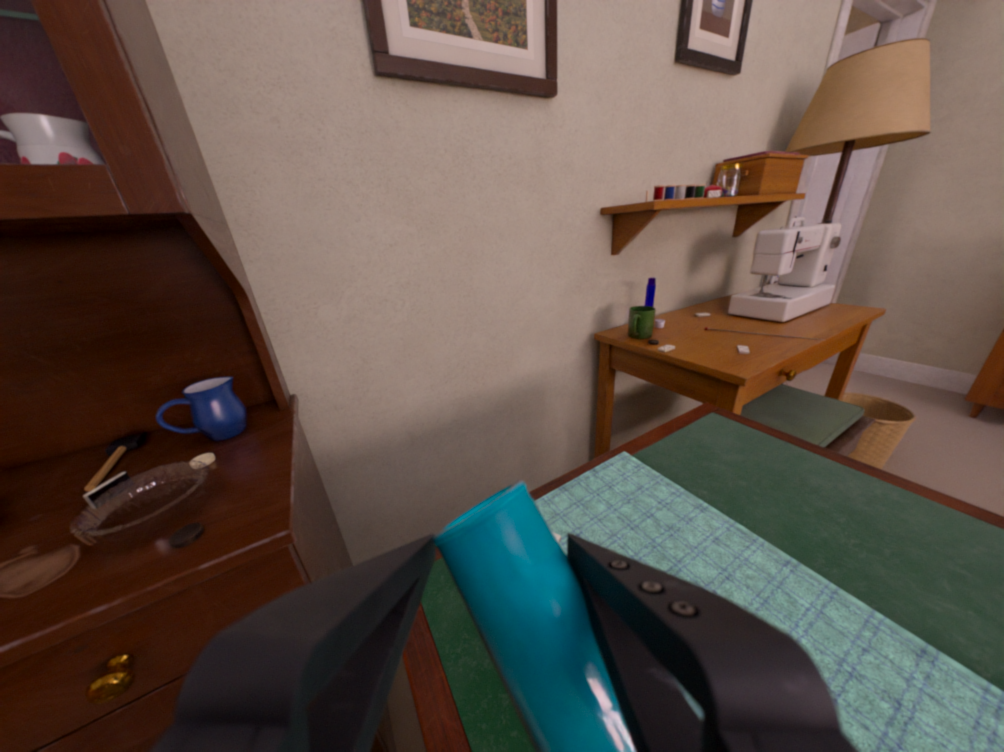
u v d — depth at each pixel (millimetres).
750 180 1154
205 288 613
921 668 303
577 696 94
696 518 472
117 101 341
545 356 1130
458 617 379
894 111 1092
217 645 57
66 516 440
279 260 681
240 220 632
